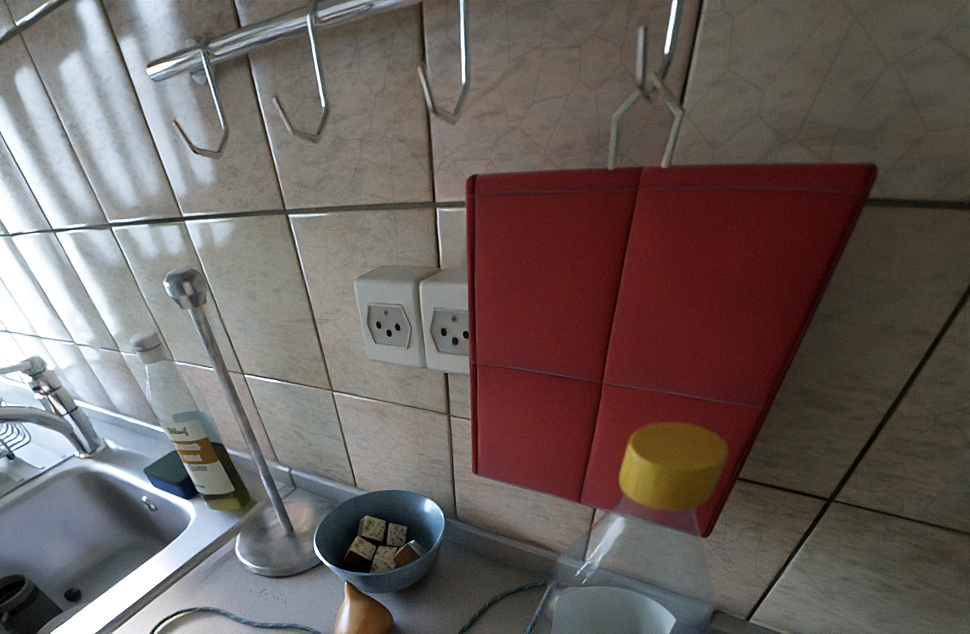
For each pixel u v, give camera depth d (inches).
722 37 7.44
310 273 15.72
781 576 13.81
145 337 18.57
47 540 31.56
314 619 19.22
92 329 26.91
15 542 30.04
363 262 14.33
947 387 8.93
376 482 21.86
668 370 9.85
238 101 12.80
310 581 20.74
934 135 6.92
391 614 17.55
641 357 9.98
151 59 13.24
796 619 14.47
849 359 9.53
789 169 6.91
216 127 13.73
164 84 13.61
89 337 27.81
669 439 6.41
